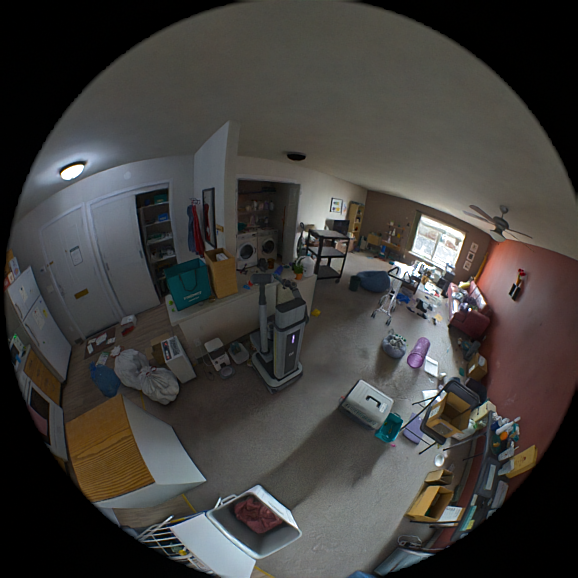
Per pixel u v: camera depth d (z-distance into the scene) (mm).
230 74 272
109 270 1443
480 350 1811
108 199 1004
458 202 1819
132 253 1667
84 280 1059
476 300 2412
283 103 631
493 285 2111
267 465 886
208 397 1343
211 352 1627
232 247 1523
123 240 1471
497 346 1300
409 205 4550
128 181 1122
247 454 946
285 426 1235
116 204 1152
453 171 881
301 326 1180
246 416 1266
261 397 1467
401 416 1278
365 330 2463
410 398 1456
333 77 324
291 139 1397
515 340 875
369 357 2018
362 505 516
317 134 1178
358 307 2969
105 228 1154
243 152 1948
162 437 649
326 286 3493
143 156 1003
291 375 1526
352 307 2951
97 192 798
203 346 1634
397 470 760
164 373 1191
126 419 409
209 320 1566
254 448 1008
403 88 251
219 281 1224
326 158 2119
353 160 1927
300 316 1135
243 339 2061
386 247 5808
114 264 1471
